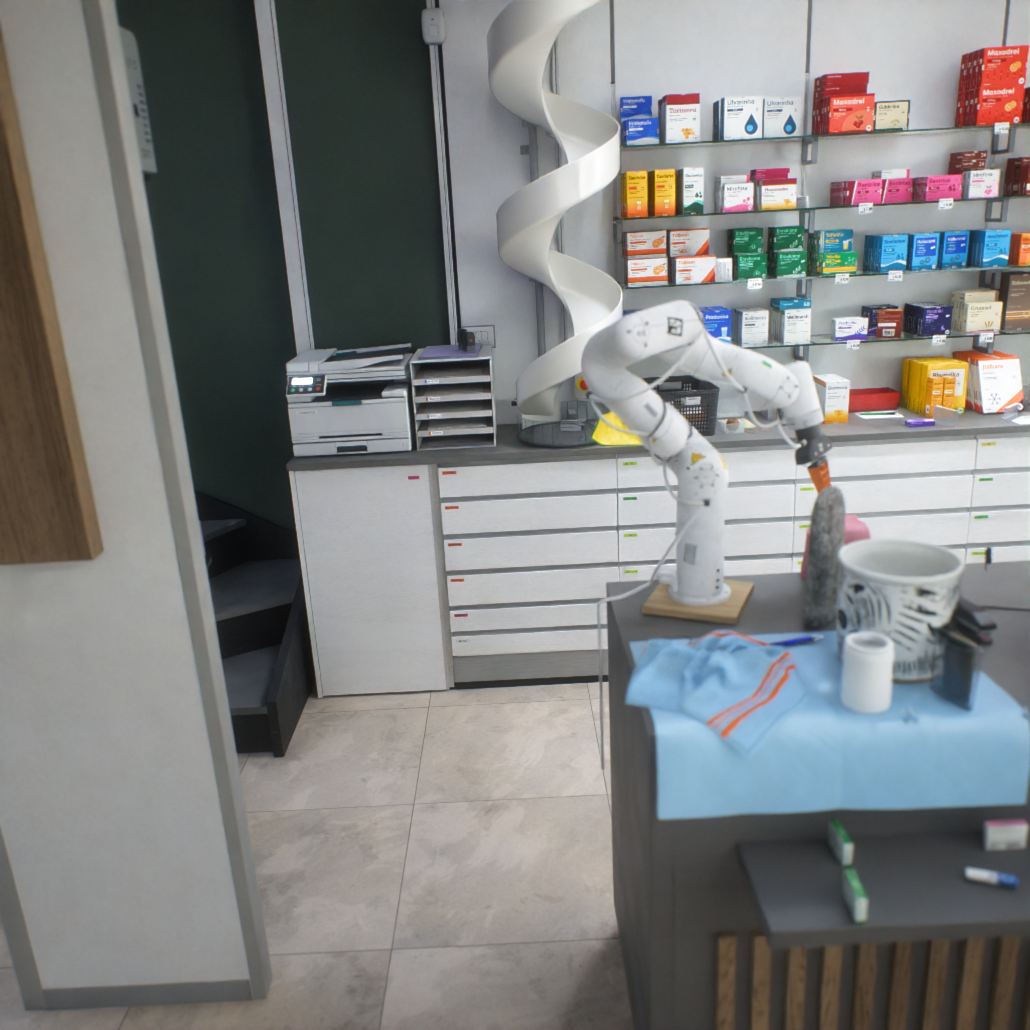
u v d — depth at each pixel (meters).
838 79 3.202
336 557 3.376
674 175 3.227
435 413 3.311
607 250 3.515
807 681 1.579
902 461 3.282
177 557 1.837
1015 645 1.671
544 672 3.546
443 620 3.454
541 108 3.119
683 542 1.859
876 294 3.571
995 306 3.377
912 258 3.325
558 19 2.824
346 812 2.850
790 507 3.331
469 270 3.533
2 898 2.079
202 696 1.930
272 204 3.561
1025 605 1.830
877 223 3.492
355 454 3.352
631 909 1.875
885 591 1.515
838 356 3.642
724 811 1.470
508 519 3.337
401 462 3.260
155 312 1.708
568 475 3.289
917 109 3.373
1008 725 1.441
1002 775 1.449
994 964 1.595
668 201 3.254
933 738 1.440
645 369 3.652
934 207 3.476
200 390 3.775
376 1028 2.076
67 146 1.609
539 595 3.427
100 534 1.813
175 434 1.777
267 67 3.339
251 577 3.767
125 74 1.627
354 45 3.324
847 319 3.388
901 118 3.280
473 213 3.471
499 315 3.585
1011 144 3.295
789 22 3.284
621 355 1.710
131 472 1.786
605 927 2.333
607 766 3.013
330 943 2.331
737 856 1.515
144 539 1.827
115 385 1.735
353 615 3.446
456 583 3.410
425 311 3.608
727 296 3.570
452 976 2.208
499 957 2.257
